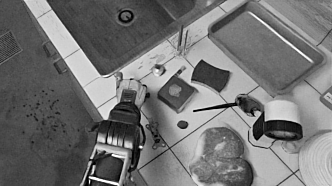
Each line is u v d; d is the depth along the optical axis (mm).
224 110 895
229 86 924
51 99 1944
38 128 1872
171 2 1251
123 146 642
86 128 757
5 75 2095
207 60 975
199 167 794
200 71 935
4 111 1971
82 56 1072
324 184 717
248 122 867
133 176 1318
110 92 990
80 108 1878
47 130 1855
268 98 886
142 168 866
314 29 923
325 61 854
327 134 770
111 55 1267
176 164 854
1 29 2288
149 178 851
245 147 839
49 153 1788
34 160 1787
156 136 897
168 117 917
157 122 915
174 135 890
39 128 1871
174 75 928
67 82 1977
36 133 1860
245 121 870
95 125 762
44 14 1192
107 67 1031
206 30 1024
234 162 786
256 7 984
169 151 873
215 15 1043
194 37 1021
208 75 924
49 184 1708
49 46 1593
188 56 994
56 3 1203
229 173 779
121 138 647
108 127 668
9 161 1813
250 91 905
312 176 731
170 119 913
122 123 684
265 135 702
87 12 1393
